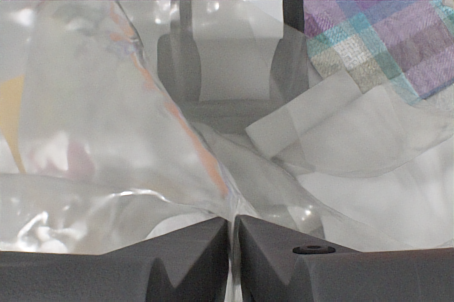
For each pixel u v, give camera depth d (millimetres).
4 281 102
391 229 398
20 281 102
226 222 171
